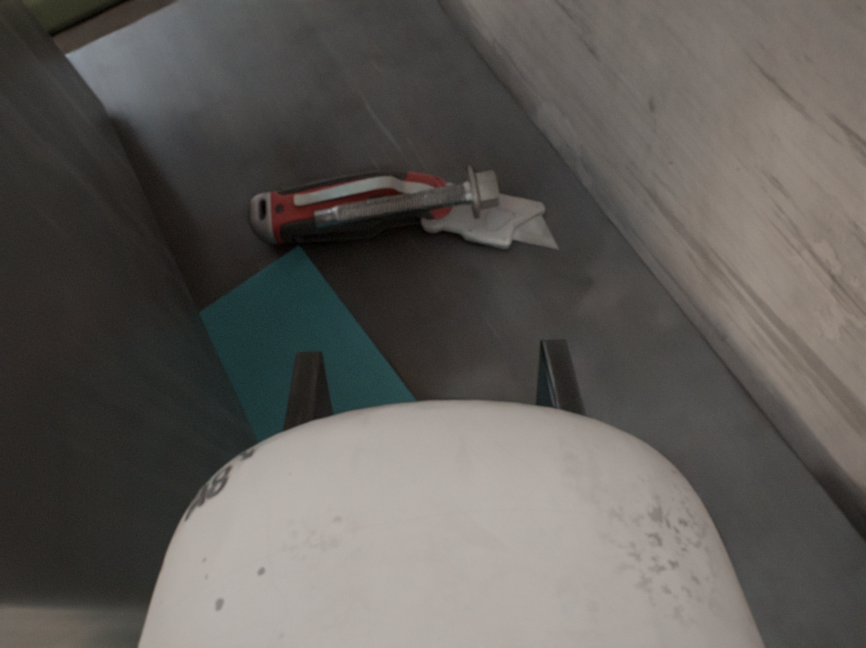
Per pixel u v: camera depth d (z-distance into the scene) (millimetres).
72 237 234
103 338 210
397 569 70
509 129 410
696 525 84
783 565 308
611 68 334
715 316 364
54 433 149
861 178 229
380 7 457
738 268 322
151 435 205
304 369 115
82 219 257
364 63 440
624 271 369
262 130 428
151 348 254
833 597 301
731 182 294
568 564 71
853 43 206
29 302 172
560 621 66
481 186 356
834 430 317
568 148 425
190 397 269
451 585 68
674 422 336
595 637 65
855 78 211
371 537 73
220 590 75
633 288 365
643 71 311
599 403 343
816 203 254
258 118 432
